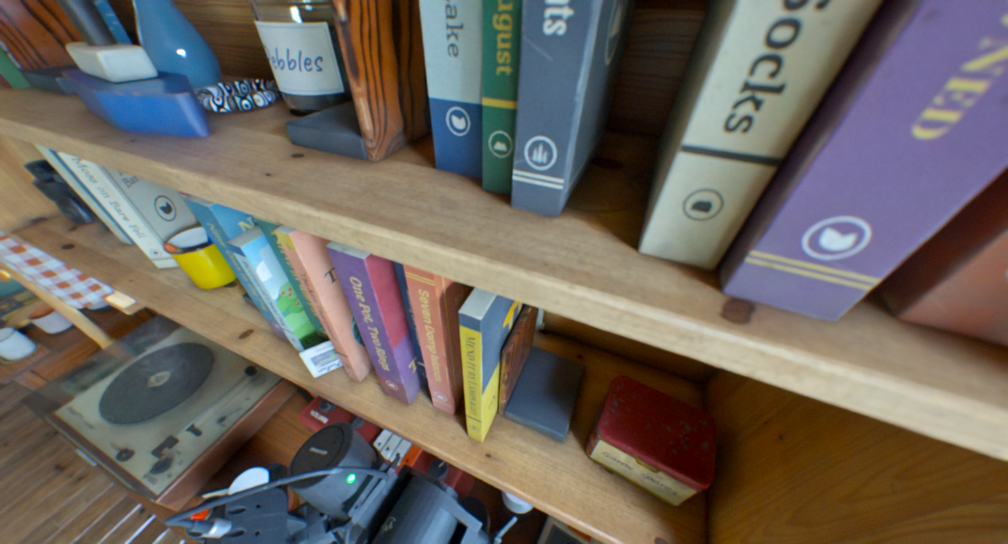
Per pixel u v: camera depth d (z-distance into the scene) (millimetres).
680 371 420
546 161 156
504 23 140
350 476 277
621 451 309
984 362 109
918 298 116
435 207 180
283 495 288
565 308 142
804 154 100
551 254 150
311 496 266
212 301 510
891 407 108
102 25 252
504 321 286
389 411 383
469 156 200
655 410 326
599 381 416
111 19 404
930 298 114
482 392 286
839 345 113
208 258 501
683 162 121
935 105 80
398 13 203
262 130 269
